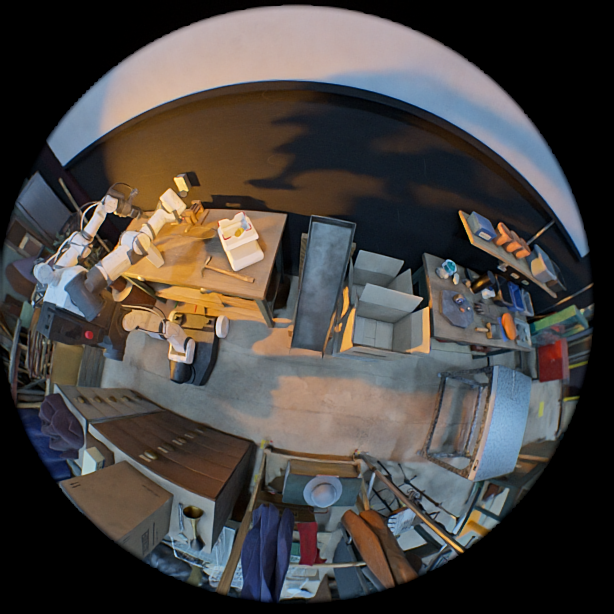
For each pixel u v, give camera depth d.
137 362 1.539
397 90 0.330
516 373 0.777
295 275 1.912
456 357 1.620
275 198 1.041
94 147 0.506
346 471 1.039
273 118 0.571
